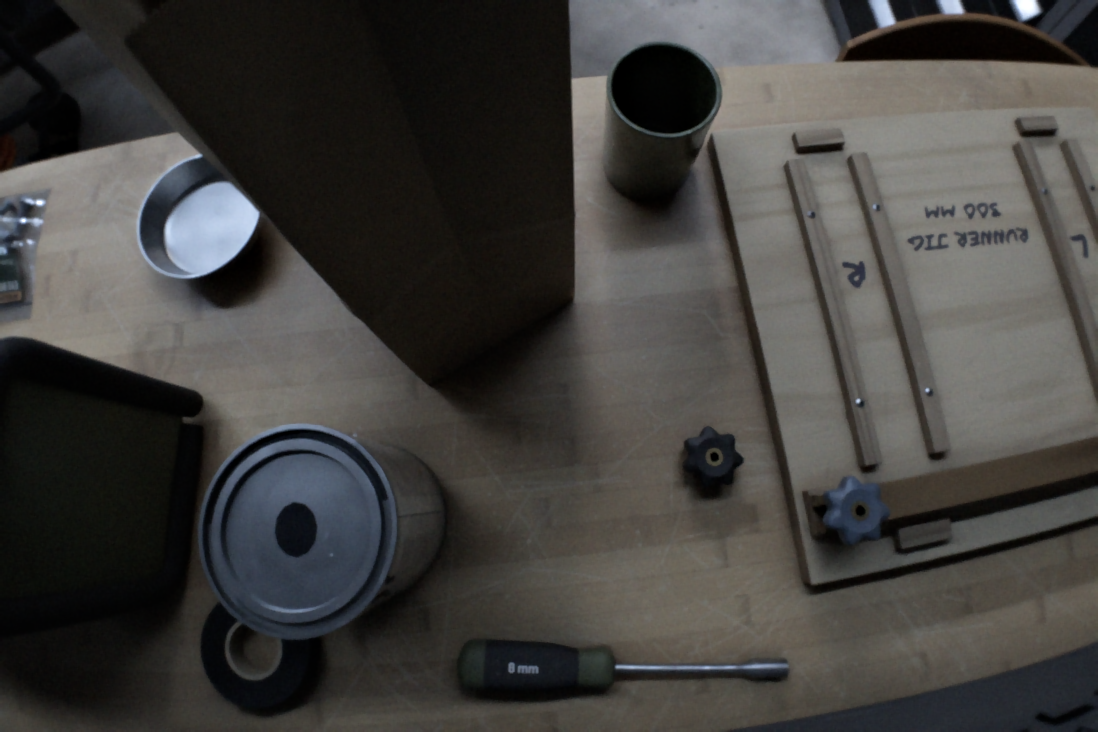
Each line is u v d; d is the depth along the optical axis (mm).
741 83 504
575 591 410
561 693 394
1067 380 422
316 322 457
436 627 405
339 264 251
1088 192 450
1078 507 400
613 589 410
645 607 407
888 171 464
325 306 460
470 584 411
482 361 448
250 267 468
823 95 501
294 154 190
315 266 237
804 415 419
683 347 450
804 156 467
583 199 479
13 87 1656
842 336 422
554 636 403
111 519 340
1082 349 427
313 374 447
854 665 395
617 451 432
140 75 137
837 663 396
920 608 403
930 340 431
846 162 466
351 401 442
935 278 442
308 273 466
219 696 393
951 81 506
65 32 1700
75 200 486
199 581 412
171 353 452
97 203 485
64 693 390
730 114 497
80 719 386
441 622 405
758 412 438
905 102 500
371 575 293
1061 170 466
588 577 412
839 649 398
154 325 458
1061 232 441
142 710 389
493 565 414
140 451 370
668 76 432
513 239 325
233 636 389
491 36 183
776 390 423
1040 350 428
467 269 348
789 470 410
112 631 402
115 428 346
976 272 443
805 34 1643
